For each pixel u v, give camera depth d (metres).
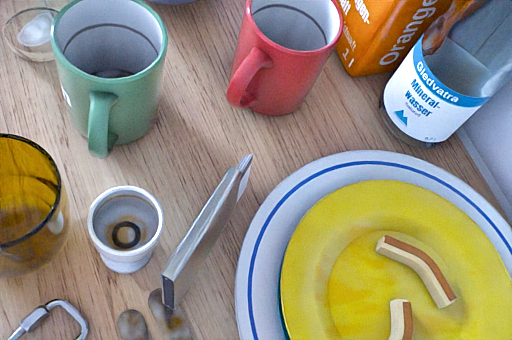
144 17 0.409
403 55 0.525
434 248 0.456
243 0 0.551
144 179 0.446
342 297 0.422
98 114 0.368
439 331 0.427
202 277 0.421
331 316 0.413
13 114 0.446
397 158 0.482
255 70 0.413
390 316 0.424
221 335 0.406
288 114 0.503
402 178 0.477
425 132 0.484
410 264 0.442
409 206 0.457
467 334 0.427
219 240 0.437
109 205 0.386
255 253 0.417
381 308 0.425
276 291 0.412
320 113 0.512
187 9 0.531
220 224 0.413
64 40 0.401
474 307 0.436
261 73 0.444
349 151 0.473
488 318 0.430
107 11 0.412
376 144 0.510
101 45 0.443
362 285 0.430
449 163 0.518
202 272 0.423
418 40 0.458
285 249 0.420
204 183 0.456
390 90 0.494
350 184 0.450
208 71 0.505
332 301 0.419
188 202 0.445
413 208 0.458
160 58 0.384
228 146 0.476
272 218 0.433
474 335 0.425
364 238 0.447
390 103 0.494
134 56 0.455
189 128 0.475
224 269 0.428
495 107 0.489
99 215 0.382
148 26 0.414
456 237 0.455
